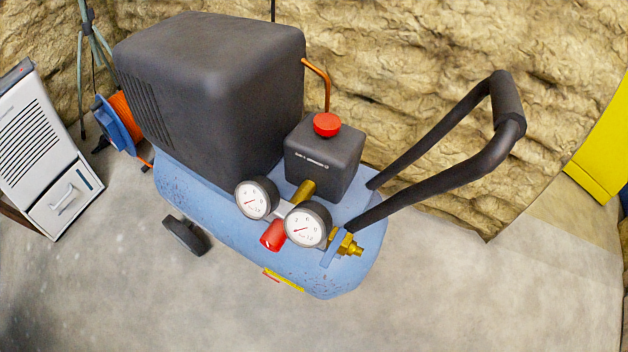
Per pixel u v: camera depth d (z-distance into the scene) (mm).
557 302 489
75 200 572
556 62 320
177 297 510
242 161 300
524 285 555
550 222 714
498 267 609
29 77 340
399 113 583
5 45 418
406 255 648
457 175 178
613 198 786
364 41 515
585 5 232
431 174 634
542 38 316
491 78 204
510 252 641
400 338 485
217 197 409
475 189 585
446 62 473
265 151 342
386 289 578
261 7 575
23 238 466
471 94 244
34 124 389
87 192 615
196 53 250
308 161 324
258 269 597
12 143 329
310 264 358
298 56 322
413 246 668
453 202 676
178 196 445
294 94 356
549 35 306
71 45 749
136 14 815
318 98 646
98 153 802
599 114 304
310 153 315
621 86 534
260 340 470
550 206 768
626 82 506
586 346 332
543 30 310
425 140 290
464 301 545
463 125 519
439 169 604
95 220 609
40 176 435
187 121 271
